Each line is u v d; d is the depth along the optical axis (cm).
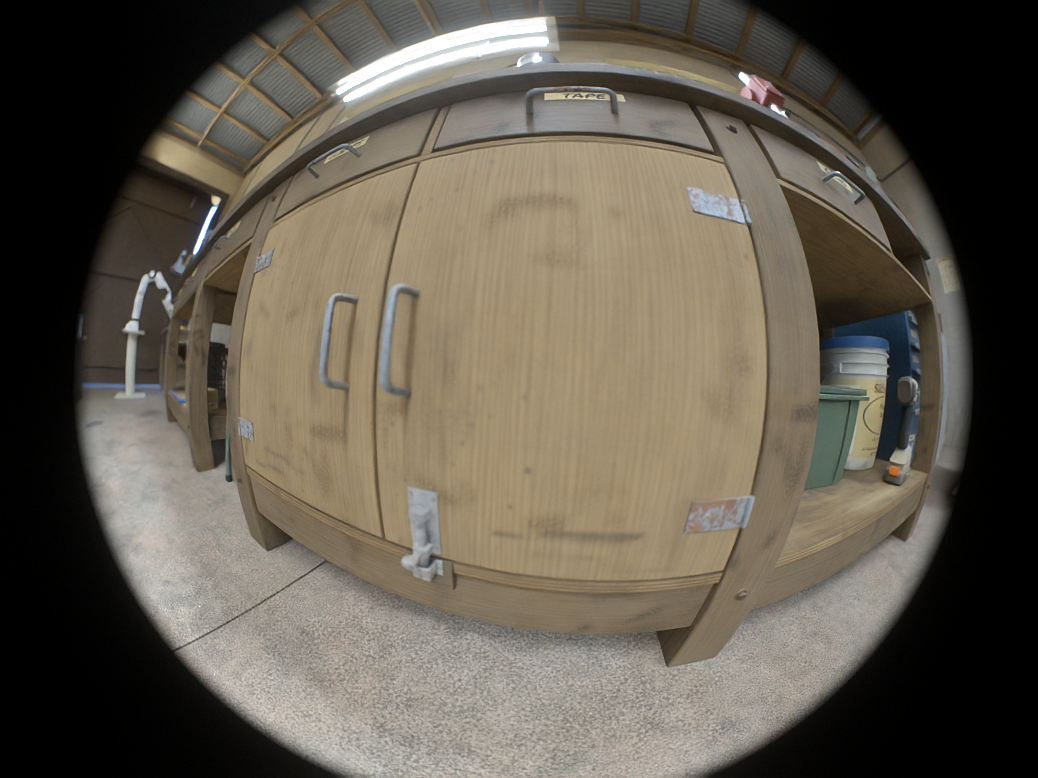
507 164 22.2
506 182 22.1
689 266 19.2
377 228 24.6
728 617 16.5
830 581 16.5
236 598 14.1
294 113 136.7
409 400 23.2
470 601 22.8
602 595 20.5
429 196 23.6
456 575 23.1
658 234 19.7
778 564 16.2
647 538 19.4
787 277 16.9
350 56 91.5
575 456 20.7
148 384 99.8
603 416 20.4
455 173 23.1
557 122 21.1
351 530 25.0
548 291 21.3
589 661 21.8
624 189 20.1
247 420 29.5
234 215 33.4
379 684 13.4
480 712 12.5
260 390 28.4
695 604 18.5
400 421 23.4
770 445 17.3
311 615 20.9
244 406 29.7
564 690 16.6
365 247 24.8
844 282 27.8
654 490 19.5
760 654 11.8
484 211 22.4
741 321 18.3
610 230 20.4
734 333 18.5
